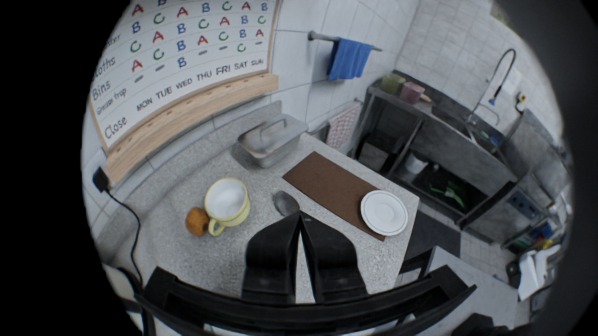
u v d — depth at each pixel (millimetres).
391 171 1540
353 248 66
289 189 331
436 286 53
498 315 164
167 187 183
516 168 995
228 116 319
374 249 286
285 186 333
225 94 236
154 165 145
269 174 341
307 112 667
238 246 205
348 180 397
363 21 591
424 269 299
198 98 190
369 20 624
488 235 1280
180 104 162
